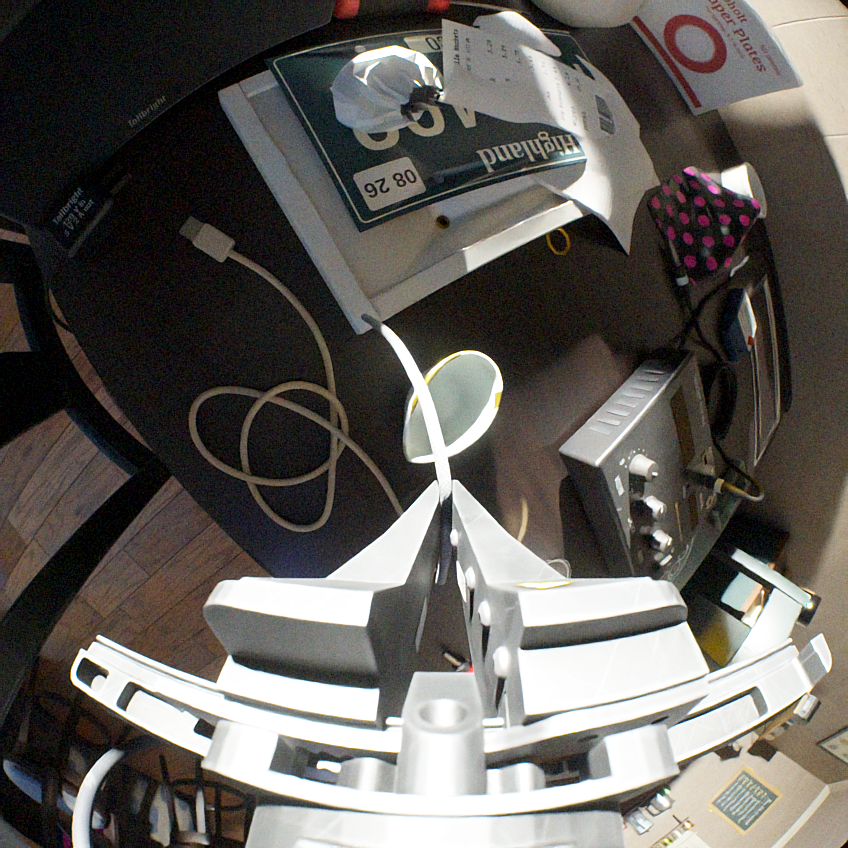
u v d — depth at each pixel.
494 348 0.254
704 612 0.590
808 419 0.529
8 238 0.505
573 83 0.208
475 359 0.209
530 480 0.288
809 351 0.457
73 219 0.121
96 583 0.813
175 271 0.175
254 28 0.115
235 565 0.973
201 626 0.965
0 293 0.539
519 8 0.192
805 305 0.417
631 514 0.268
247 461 0.209
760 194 0.316
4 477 0.638
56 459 0.720
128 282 0.165
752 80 0.166
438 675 0.051
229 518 0.215
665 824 1.156
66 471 0.738
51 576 0.147
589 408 0.295
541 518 0.301
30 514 0.694
